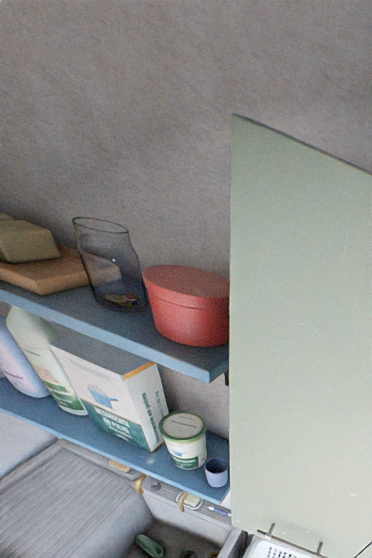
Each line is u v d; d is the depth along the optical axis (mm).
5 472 898
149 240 397
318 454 325
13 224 340
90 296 365
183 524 1181
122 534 1029
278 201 150
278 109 260
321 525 459
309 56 227
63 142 320
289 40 223
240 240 172
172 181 331
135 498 1034
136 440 610
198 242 384
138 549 1129
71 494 943
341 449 308
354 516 409
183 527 1209
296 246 167
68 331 589
